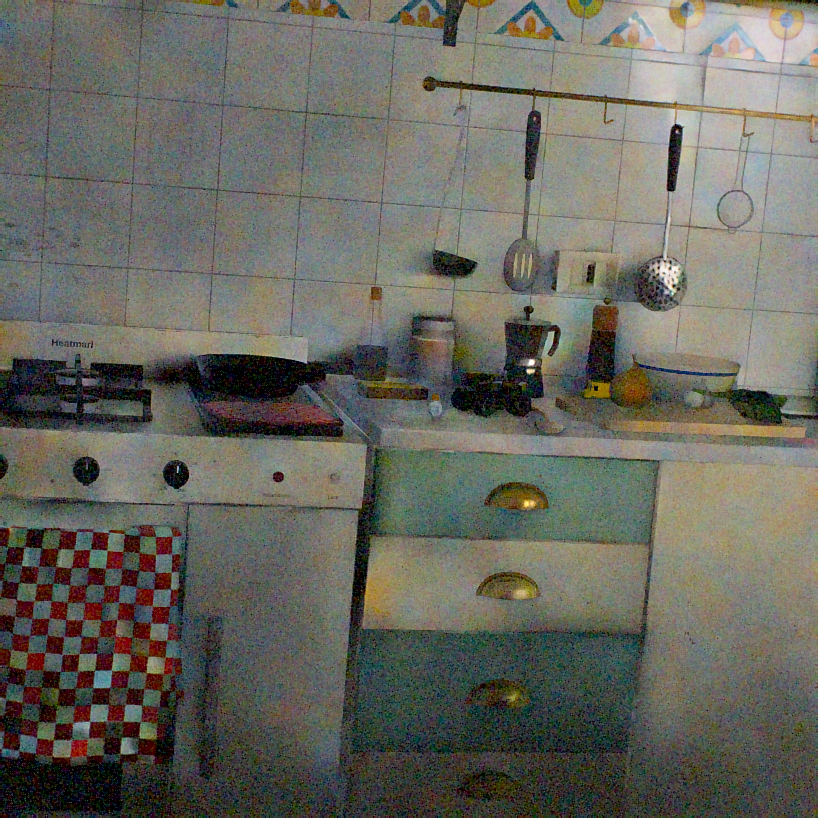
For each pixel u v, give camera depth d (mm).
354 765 2491
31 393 2512
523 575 2494
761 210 3070
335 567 2397
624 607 2540
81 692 2266
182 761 2399
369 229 2921
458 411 2617
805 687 2639
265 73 2837
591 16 2938
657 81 2986
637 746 2585
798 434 2633
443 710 2506
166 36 2792
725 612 2587
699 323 3083
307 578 2391
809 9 3033
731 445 2506
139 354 2843
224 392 2653
